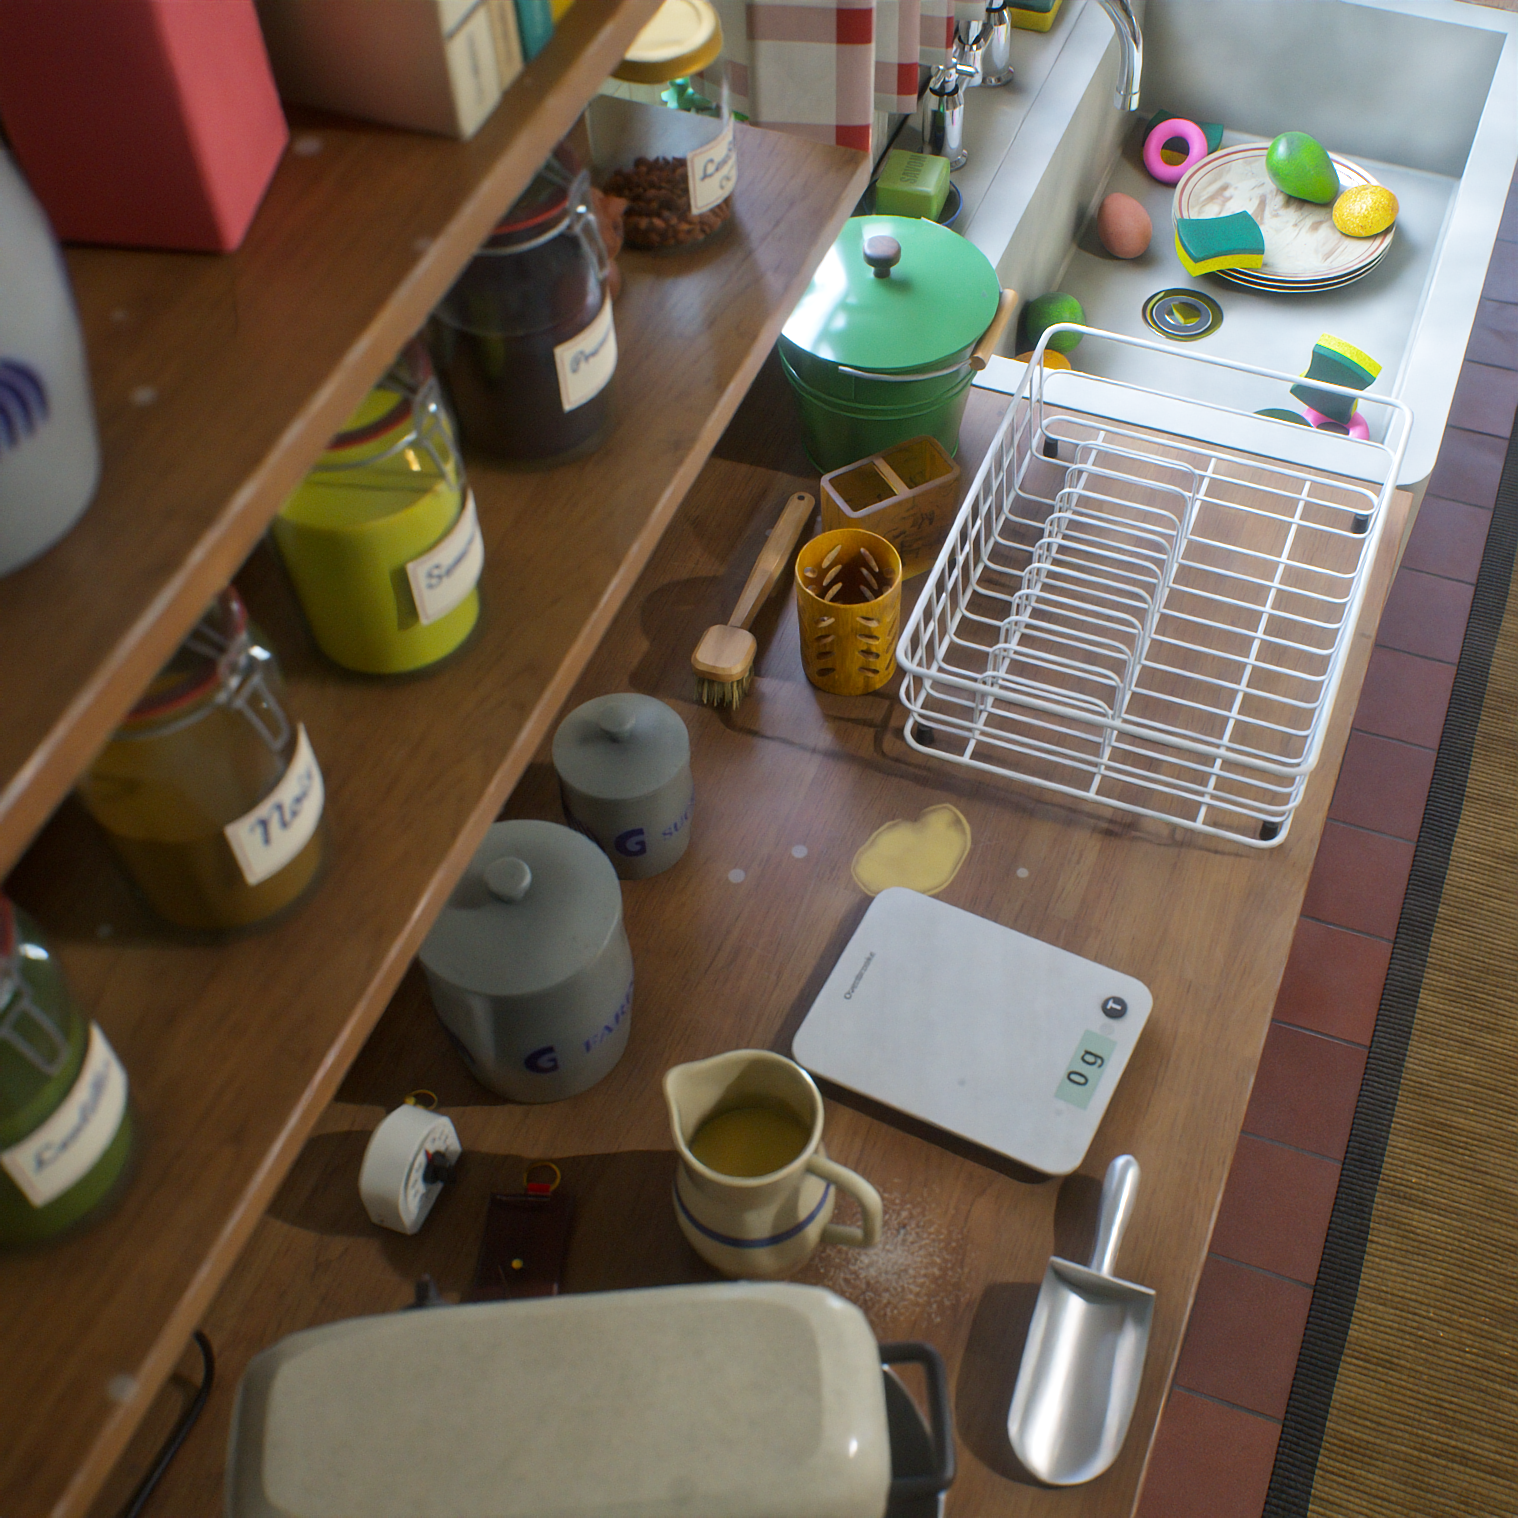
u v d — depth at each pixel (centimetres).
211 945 95.1
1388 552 173.1
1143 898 151.1
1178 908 150.5
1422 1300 226.5
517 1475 90.1
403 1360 93.3
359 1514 89.0
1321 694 160.3
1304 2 226.9
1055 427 182.4
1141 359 217.3
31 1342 83.2
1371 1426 217.7
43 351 64.2
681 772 144.6
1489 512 303.5
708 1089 125.6
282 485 73.7
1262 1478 214.7
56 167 76.8
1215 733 160.8
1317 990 251.9
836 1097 140.7
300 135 84.4
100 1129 83.2
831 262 167.4
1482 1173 236.1
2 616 67.8
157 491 71.5
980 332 164.2
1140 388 174.6
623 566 110.4
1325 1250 230.3
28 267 63.0
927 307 164.1
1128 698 160.4
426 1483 89.8
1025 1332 130.3
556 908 129.3
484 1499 89.4
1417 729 277.7
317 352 76.1
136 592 68.5
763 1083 126.6
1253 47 233.1
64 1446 80.6
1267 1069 245.0
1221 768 158.7
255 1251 133.4
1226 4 230.2
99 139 75.5
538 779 157.6
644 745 144.0
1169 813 155.9
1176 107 242.3
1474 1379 221.0
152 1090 90.4
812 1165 121.5
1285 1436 217.1
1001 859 153.2
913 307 164.0
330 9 81.3
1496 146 208.8
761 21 134.6
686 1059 142.4
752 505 176.1
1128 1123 139.6
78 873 97.6
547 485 114.1
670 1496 89.6
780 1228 124.6
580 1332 94.2
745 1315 94.7
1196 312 221.6
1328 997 251.3
